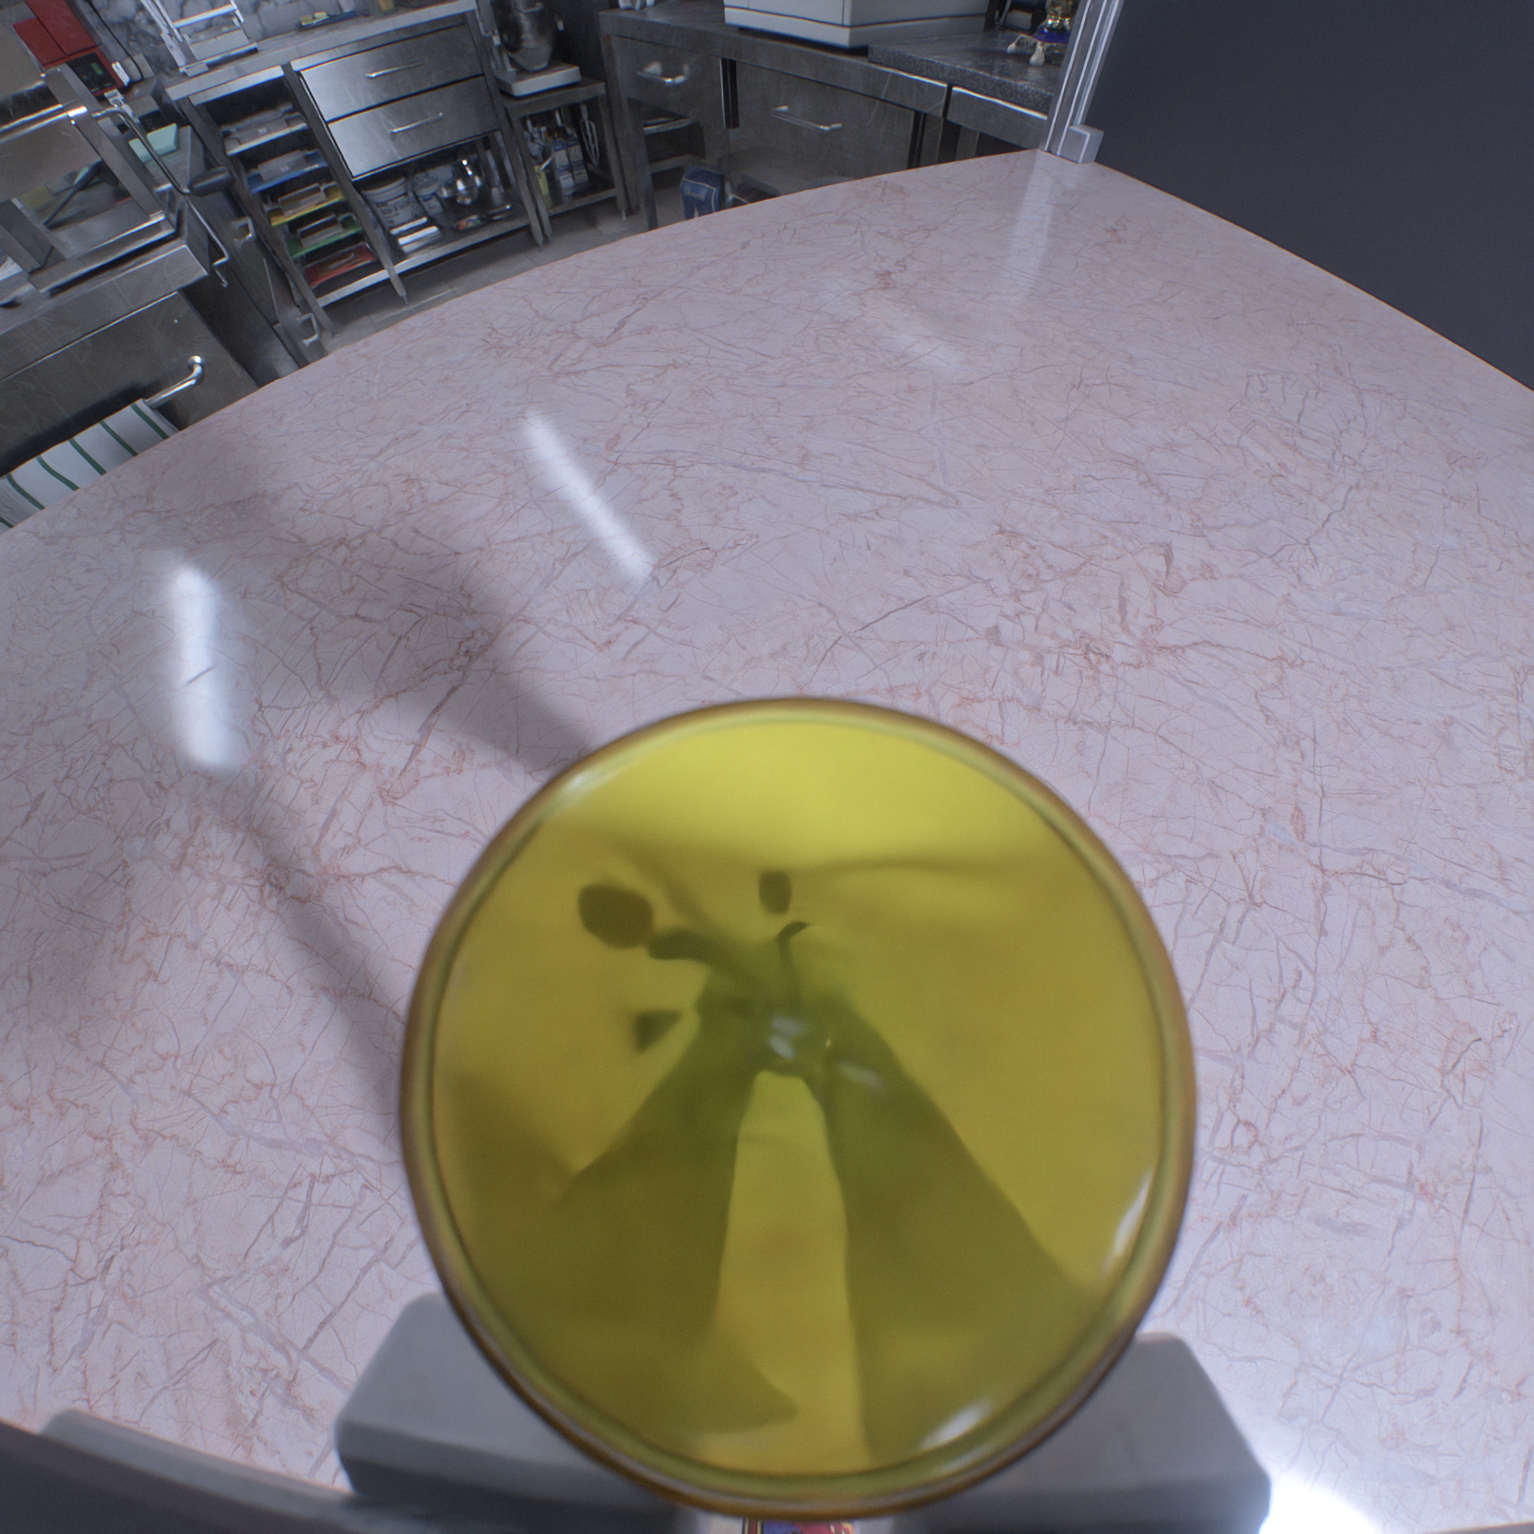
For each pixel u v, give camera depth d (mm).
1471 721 198
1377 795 187
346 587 247
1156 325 319
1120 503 249
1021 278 343
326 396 322
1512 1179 133
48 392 551
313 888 190
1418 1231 131
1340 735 198
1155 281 346
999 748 201
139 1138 156
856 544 239
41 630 256
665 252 373
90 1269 140
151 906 189
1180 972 168
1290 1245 134
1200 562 234
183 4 1398
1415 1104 145
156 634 247
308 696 224
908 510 247
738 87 895
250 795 207
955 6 694
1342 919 170
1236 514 246
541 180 2198
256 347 975
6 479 557
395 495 272
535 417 290
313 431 306
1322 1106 148
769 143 930
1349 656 212
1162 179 421
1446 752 192
